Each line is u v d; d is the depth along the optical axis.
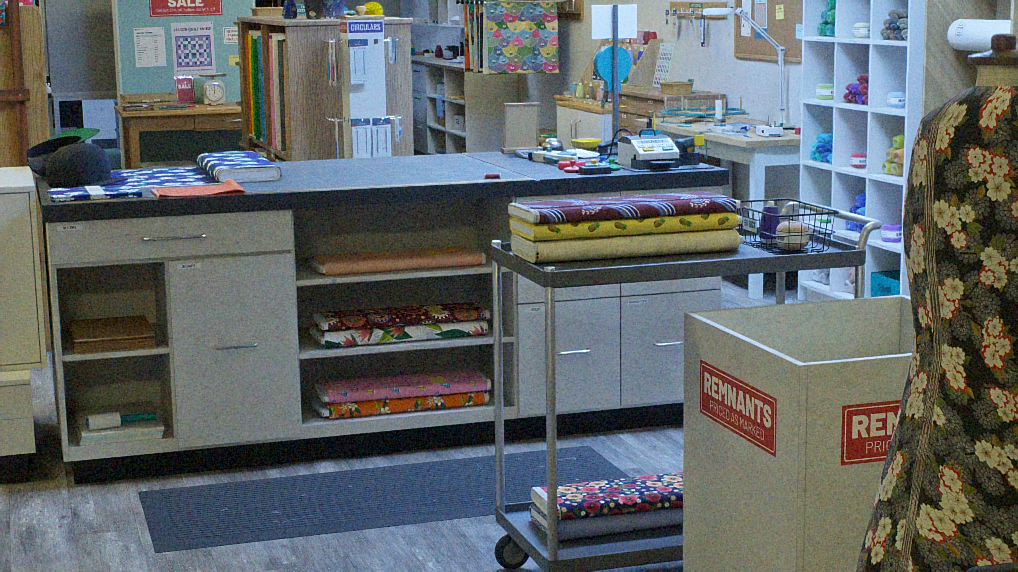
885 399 3.412
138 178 5.631
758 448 3.553
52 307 5.134
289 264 5.246
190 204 5.096
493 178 5.468
